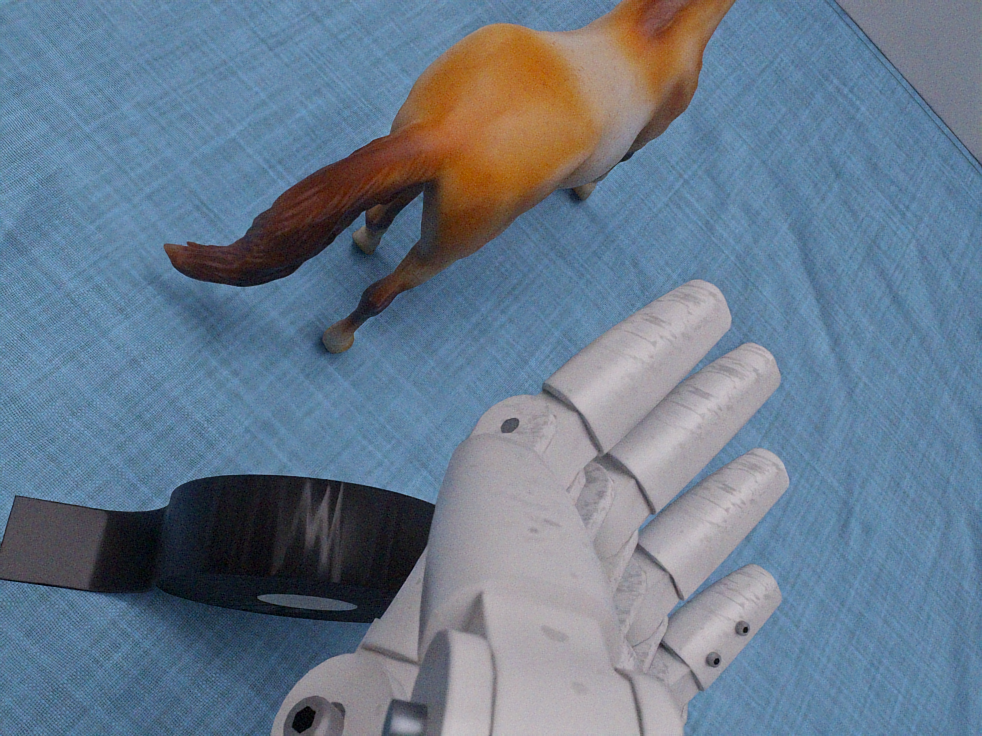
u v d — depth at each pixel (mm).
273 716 259
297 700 95
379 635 100
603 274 386
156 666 249
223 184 315
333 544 201
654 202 418
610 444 120
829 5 568
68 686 237
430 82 228
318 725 87
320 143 341
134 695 244
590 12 449
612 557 132
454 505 65
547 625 54
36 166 285
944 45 551
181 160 311
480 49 229
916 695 382
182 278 295
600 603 56
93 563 250
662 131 307
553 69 229
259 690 259
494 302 352
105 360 273
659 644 152
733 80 486
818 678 359
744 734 333
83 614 245
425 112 224
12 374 259
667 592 141
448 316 340
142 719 242
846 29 567
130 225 293
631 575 138
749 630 149
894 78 573
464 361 335
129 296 284
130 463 266
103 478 261
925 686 386
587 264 383
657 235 411
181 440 275
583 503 127
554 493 68
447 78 226
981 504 452
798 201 472
